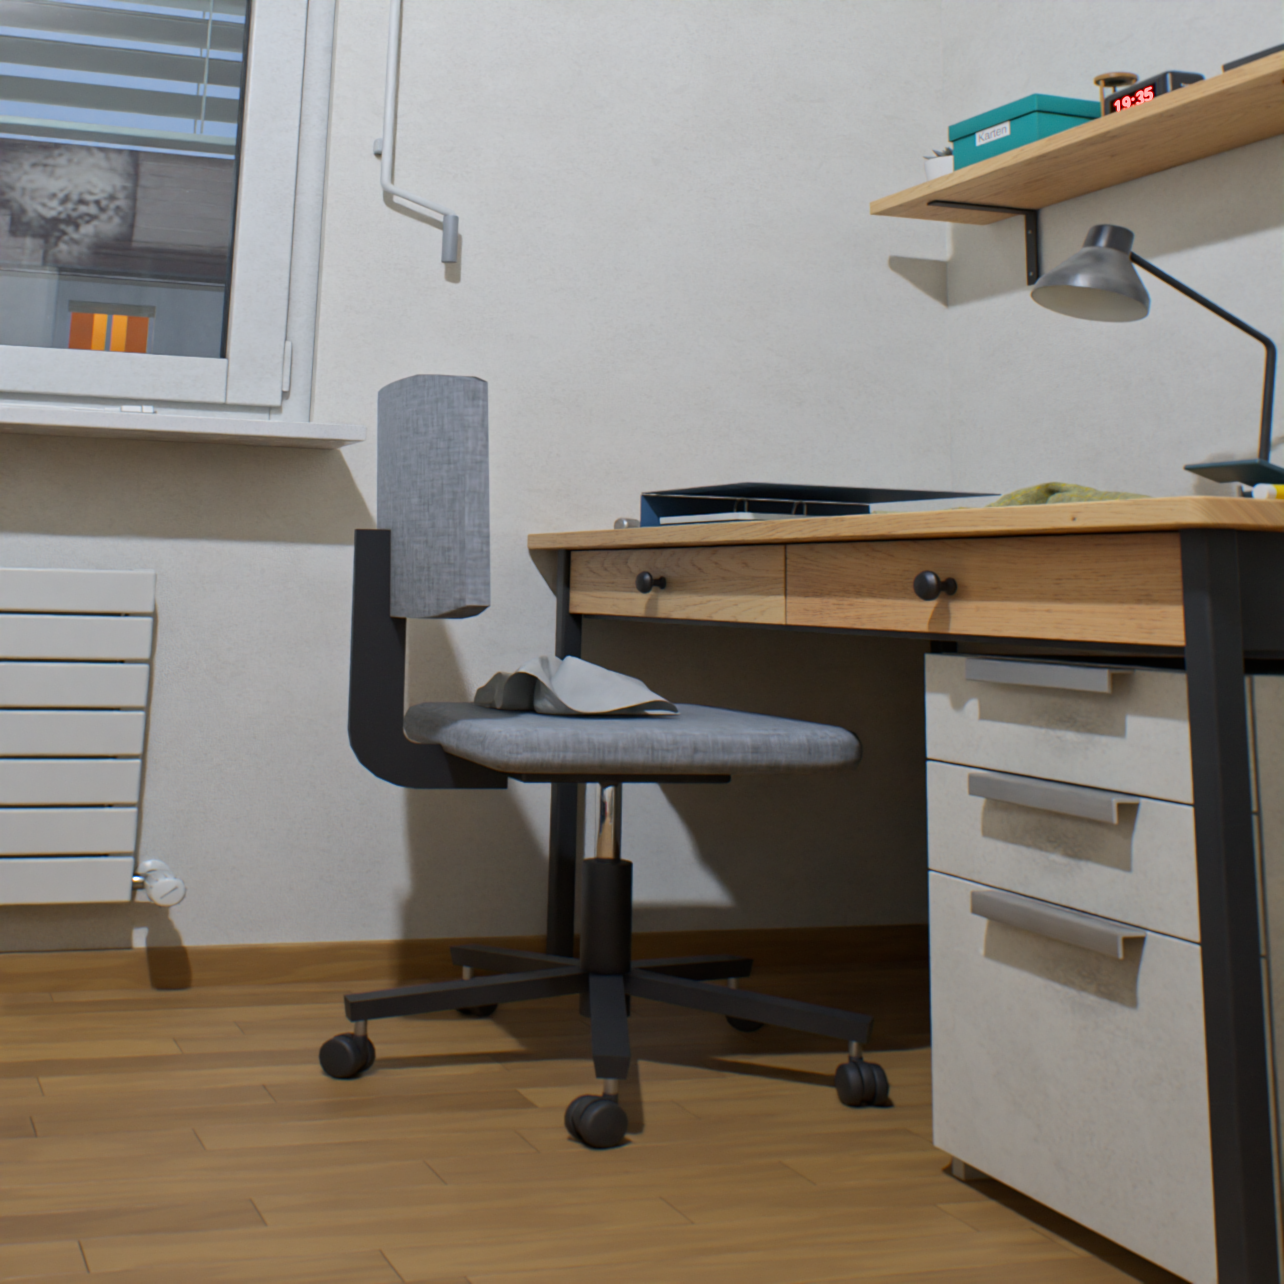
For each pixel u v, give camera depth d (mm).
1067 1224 1529
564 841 2459
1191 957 1370
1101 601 1451
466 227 2683
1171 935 1407
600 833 2037
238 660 2450
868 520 1718
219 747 2418
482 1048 2062
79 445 2448
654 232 2774
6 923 2294
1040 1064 1523
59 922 2313
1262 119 2165
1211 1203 1323
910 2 3005
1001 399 2734
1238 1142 1241
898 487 2805
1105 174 2462
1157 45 2482
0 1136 1689
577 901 2517
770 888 2605
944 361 2877
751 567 2026
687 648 2645
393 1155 1665
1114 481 2464
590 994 1914
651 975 1996
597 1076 1727
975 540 1624
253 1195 1545
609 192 2766
